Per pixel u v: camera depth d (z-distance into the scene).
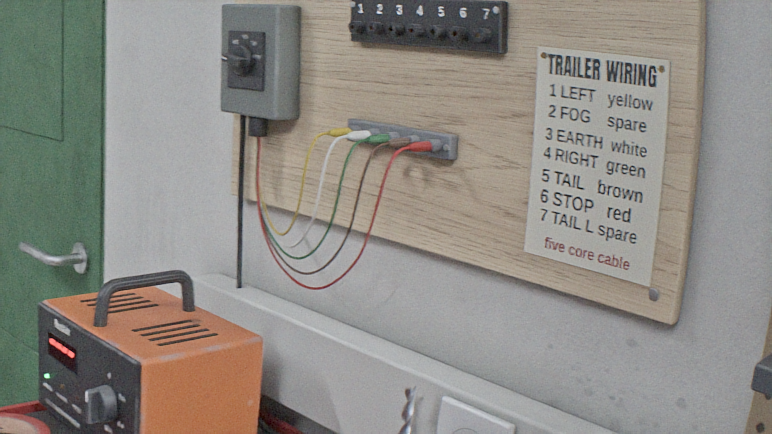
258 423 1.029
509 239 0.732
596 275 0.651
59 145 1.567
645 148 0.598
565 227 0.675
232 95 1.013
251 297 1.048
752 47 0.516
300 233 1.012
